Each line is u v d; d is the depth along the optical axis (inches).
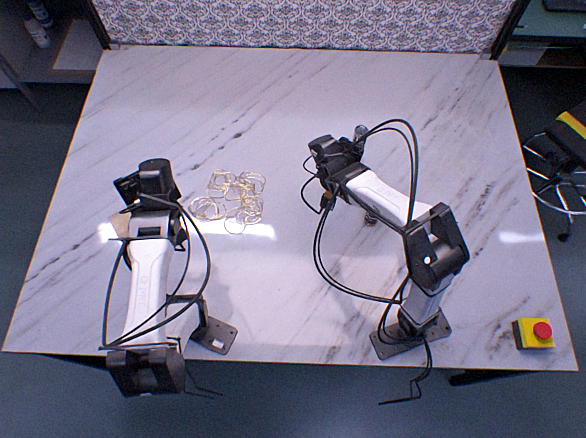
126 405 64.73
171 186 30.13
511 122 52.39
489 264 43.65
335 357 39.32
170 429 63.24
